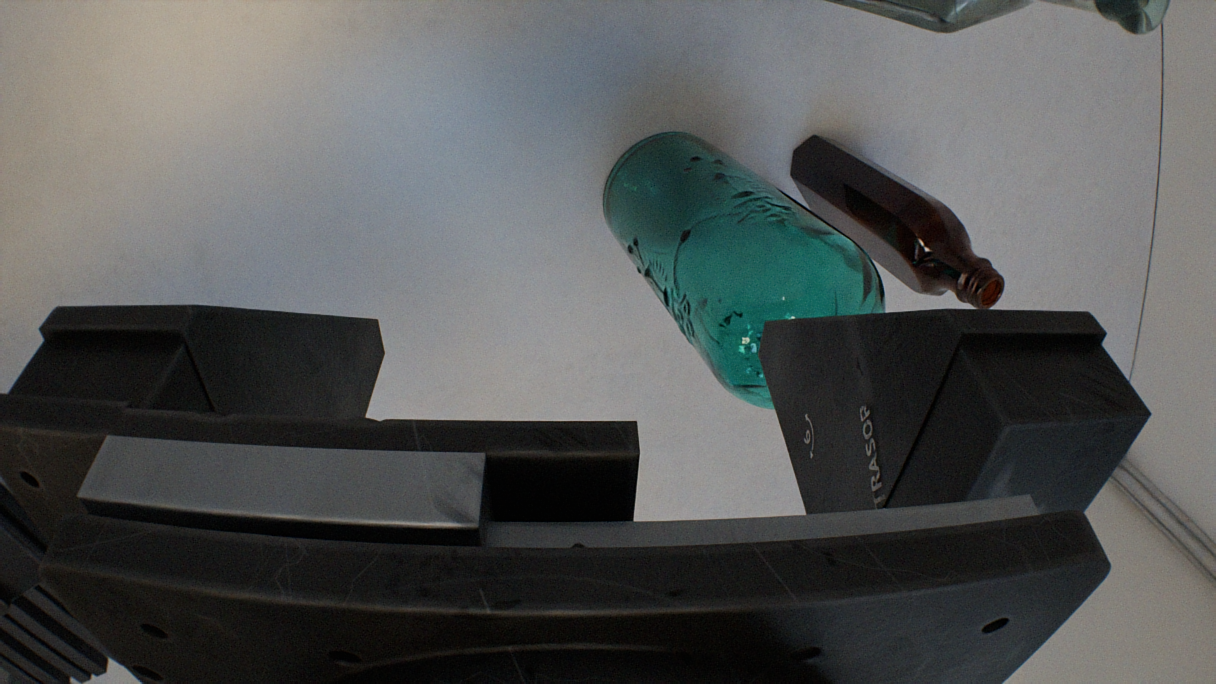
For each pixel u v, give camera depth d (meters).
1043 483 0.080
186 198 0.310
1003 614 0.058
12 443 0.058
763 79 0.386
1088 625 0.709
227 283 0.341
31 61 0.240
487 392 0.436
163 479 0.055
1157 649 0.641
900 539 0.056
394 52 0.313
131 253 0.311
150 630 0.053
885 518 0.064
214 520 0.054
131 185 0.294
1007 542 0.055
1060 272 0.579
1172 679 0.604
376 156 0.337
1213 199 0.507
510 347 0.425
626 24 0.345
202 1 0.265
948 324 0.085
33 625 0.355
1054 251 0.560
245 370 0.092
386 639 0.051
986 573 0.053
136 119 0.279
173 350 0.073
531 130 0.359
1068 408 0.075
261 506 0.054
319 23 0.292
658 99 0.373
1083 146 0.506
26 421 0.057
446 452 0.061
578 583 0.052
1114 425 0.075
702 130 0.391
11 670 0.366
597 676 0.051
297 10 0.285
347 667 0.055
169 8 0.260
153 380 0.069
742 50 0.373
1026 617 0.059
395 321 0.389
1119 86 0.486
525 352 0.430
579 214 0.394
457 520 0.055
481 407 0.440
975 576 0.053
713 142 0.398
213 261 0.332
